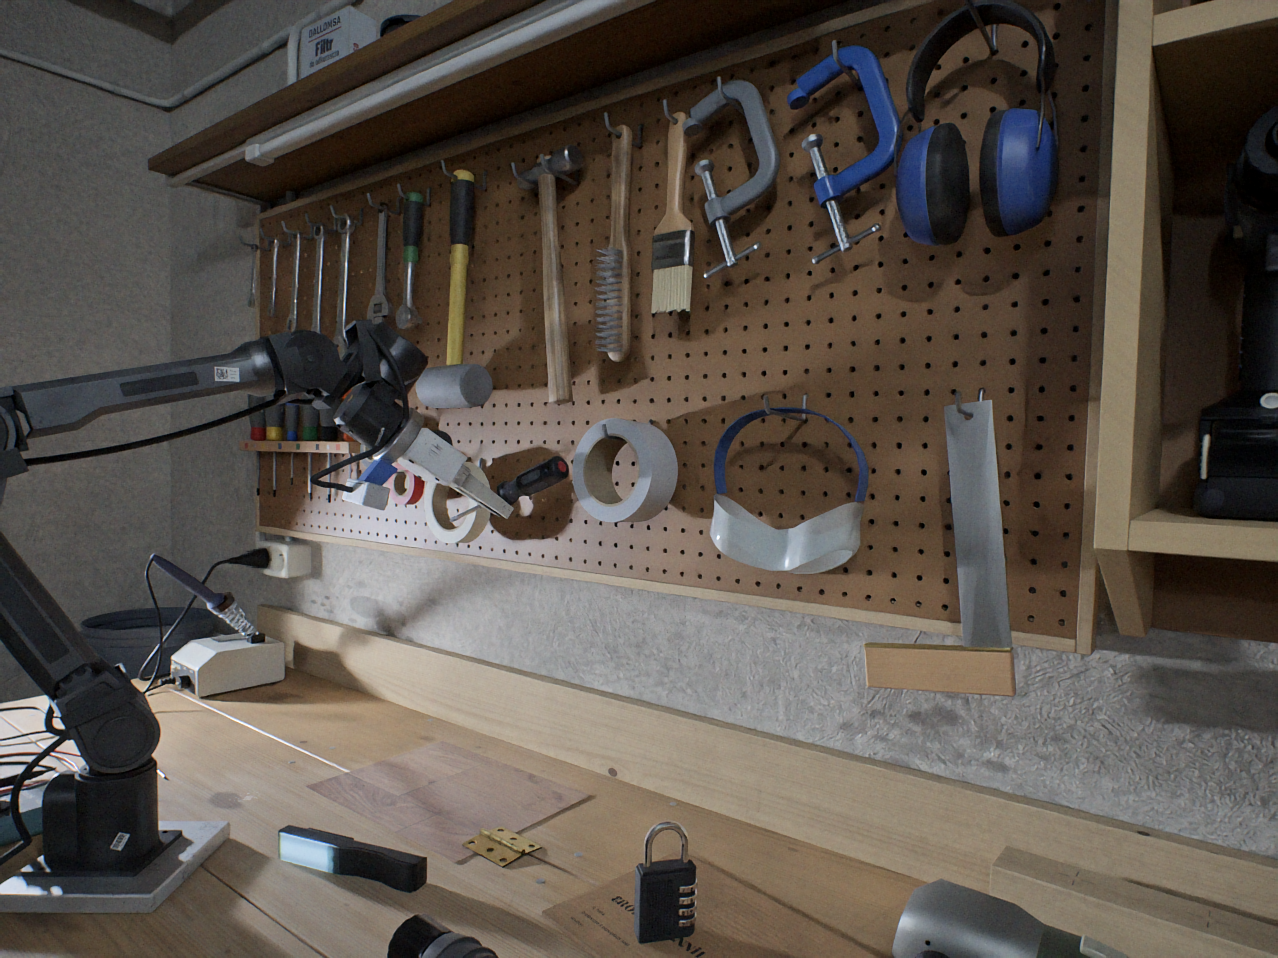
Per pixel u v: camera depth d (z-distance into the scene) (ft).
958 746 2.450
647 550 3.060
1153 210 1.609
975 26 2.155
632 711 3.125
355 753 3.379
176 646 4.734
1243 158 1.489
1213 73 1.537
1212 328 2.001
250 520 5.095
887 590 2.489
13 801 2.250
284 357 2.492
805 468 2.738
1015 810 2.279
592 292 3.188
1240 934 1.805
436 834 2.668
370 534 4.152
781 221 2.676
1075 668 2.247
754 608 2.873
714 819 2.848
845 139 2.531
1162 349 1.962
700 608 3.014
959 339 2.337
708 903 2.274
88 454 2.356
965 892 1.788
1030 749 2.325
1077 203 2.140
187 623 4.771
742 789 2.831
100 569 5.467
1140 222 1.467
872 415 2.504
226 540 5.303
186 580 4.014
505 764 3.298
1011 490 2.262
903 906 2.306
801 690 2.768
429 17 2.817
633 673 3.218
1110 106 2.077
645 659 3.179
